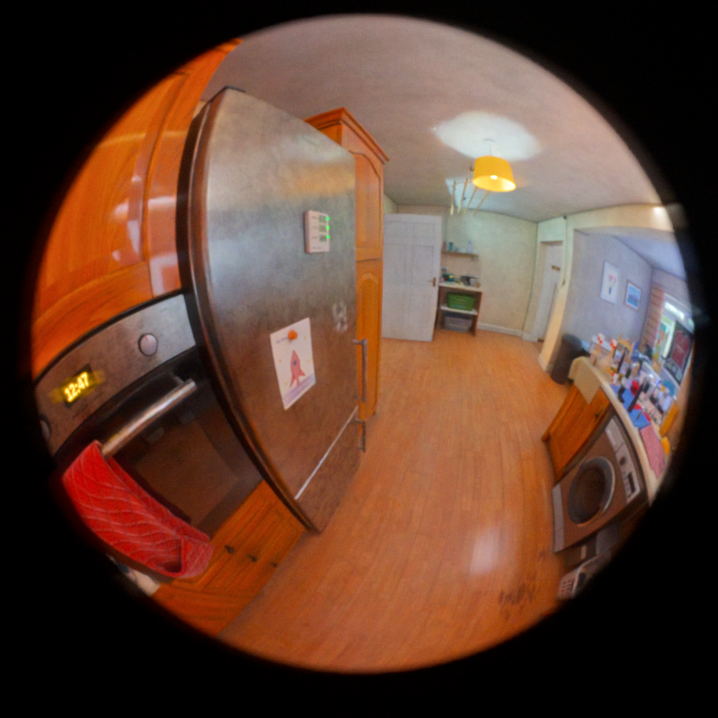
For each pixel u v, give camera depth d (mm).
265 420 438
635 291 1026
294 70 251
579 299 1768
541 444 1302
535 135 451
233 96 111
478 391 2147
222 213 245
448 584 497
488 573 479
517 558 489
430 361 2801
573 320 1921
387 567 678
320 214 470
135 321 189
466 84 283
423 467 1357
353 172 593
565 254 1781
